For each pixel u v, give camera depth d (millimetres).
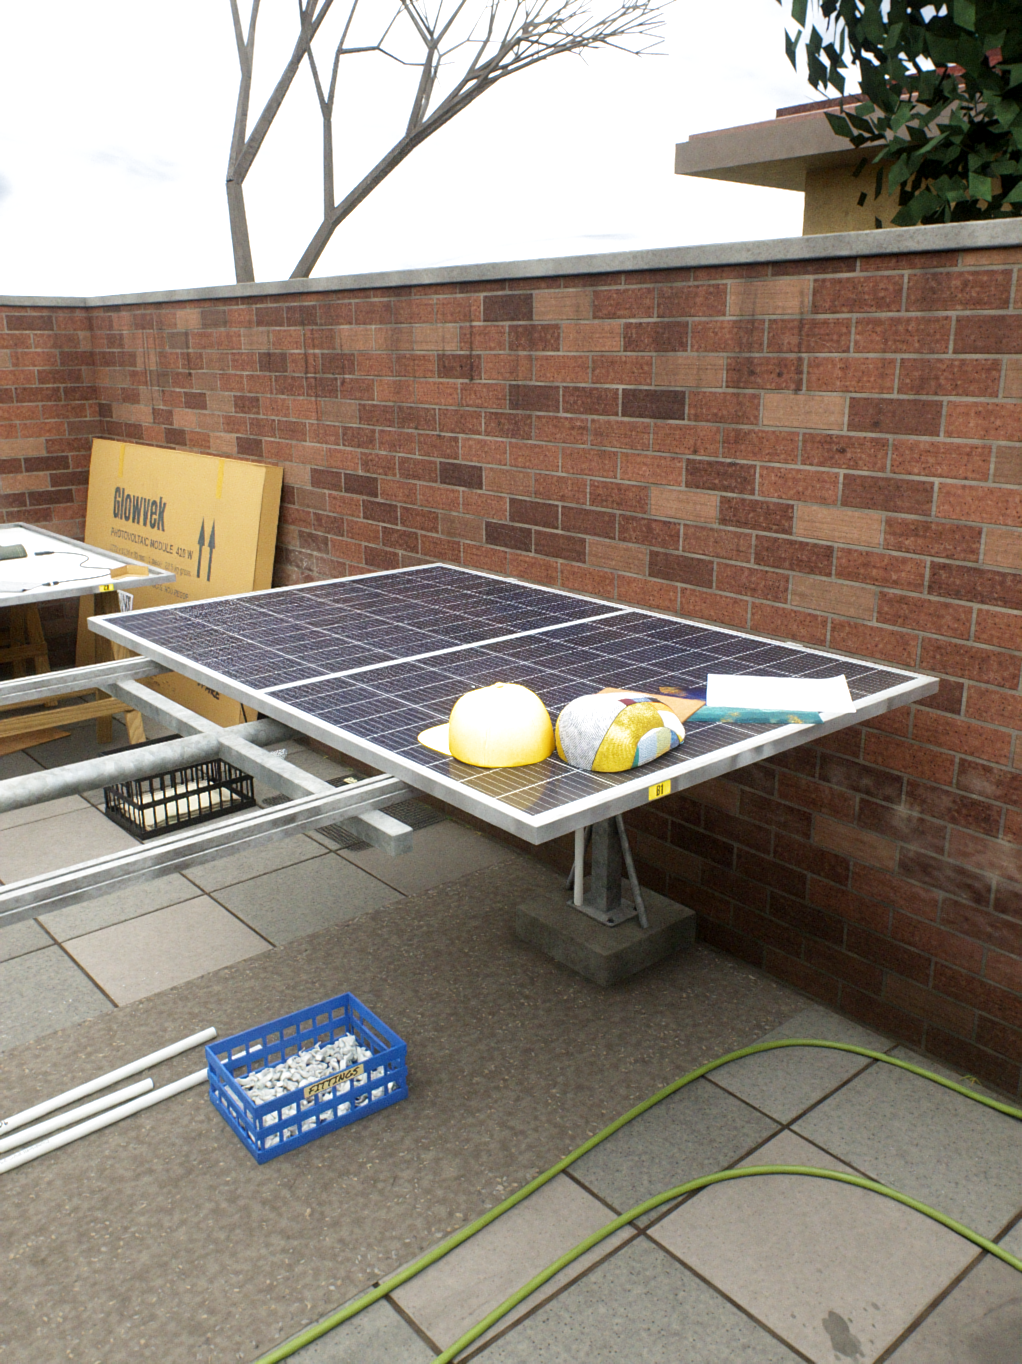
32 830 3904
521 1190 2215
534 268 3133
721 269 2685
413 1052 2668
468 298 3398
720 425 2775
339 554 4235
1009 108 3160
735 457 2759
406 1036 2731
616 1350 1883
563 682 2321
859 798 2674
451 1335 1912
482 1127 2413
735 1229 2139
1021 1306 1967
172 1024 2781
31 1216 2168
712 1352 1879
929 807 2536
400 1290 2004
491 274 3271
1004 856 2420
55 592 3955
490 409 3419
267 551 4458
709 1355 1874
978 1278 2026
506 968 3026
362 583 3284
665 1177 2274
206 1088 2542
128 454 5325
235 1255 2075
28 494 5587
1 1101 2498
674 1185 2252
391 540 3955
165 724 2385
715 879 3081
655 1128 2416
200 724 2281
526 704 1878
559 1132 2396
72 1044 2701
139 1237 2118
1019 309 2179
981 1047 2552
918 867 2587
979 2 3034
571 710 1849
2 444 5457
